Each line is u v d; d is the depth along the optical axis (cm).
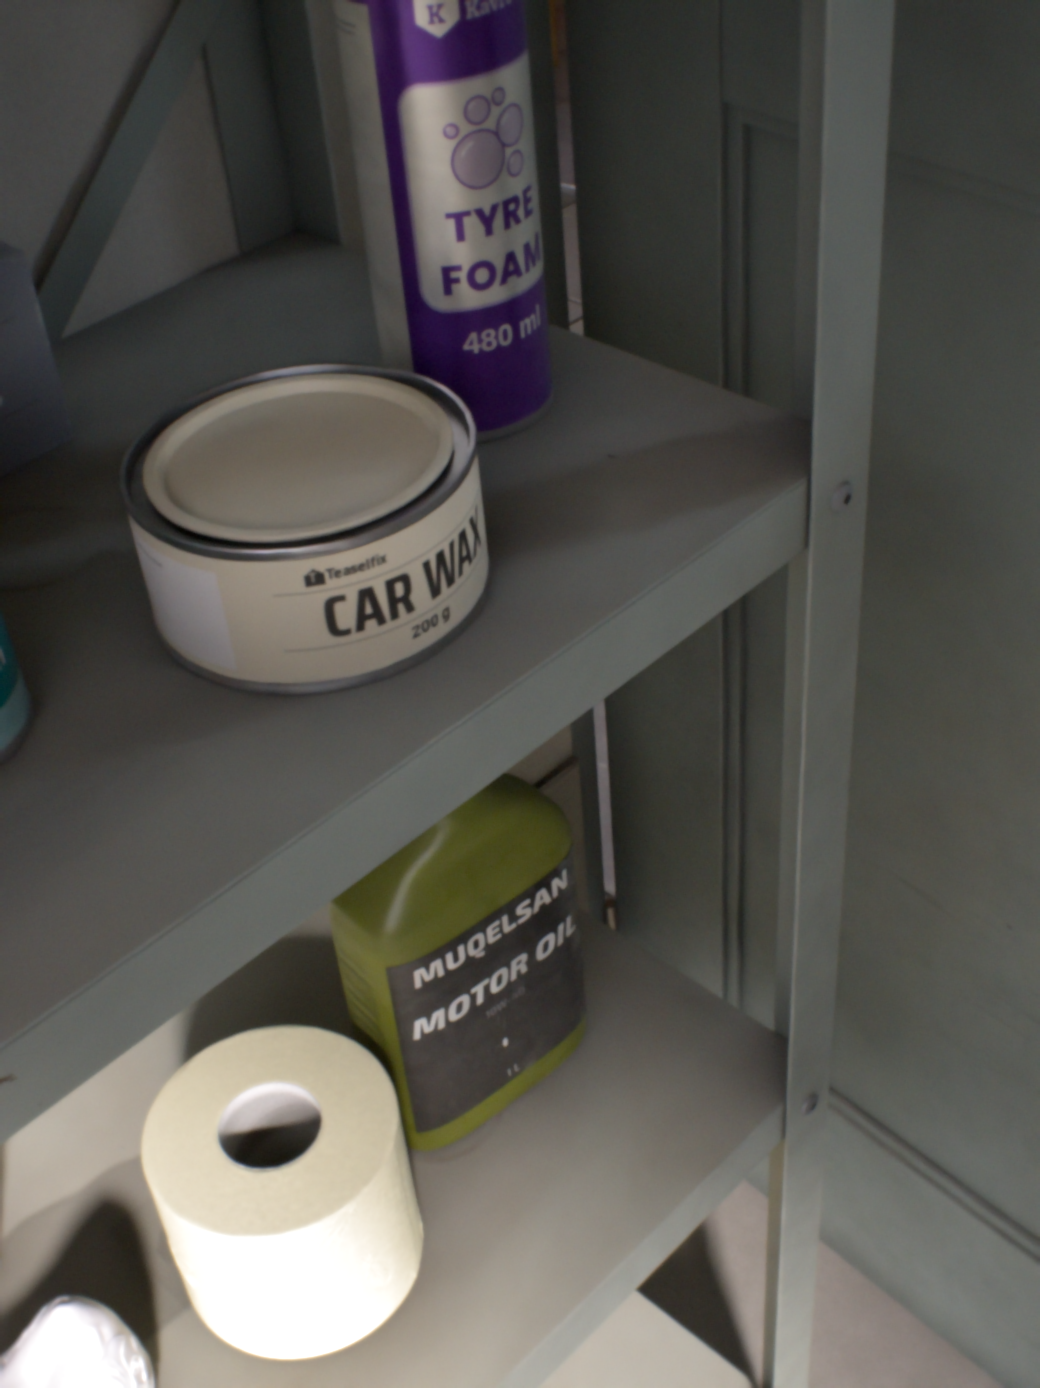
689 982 90.0
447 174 57.9
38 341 64.3
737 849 114.8
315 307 74.6
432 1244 78.9
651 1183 80.5
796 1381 103.1
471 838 73.5
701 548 58.0
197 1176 71.3
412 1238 76.1
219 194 77.9
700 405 65.4
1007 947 98.9
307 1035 76.8
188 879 47.5
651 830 121.2
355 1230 70.9
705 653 106.0
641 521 59.6
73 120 71.0
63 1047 45.0
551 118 91.6
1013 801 92.6
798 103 79.6
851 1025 115.4
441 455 53.5
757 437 63.3
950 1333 122.8
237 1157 75.9
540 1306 76.0
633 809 121.7
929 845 100.0
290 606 51.4
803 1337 100.5
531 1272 77.3
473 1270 77.6
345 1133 72.5
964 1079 108.4
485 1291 76.8
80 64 70.1
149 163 74.5
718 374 92.8
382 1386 73.5
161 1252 79.6
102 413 68.7
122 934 46.0
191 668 54.7
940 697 93.2
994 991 101.8
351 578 51.2
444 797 52.9
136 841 48.9
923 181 77.5
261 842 48.4
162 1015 47.4
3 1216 81.8
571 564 57.9
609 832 169.7
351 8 55.3
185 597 52.6
